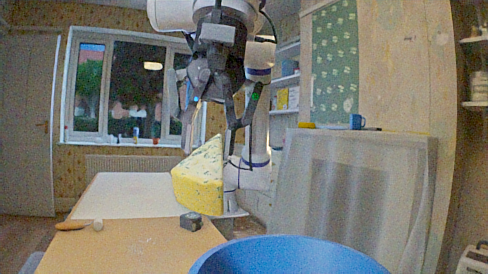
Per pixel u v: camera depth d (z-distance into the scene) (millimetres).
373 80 1452
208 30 225
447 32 962
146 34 2872
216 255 266
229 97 303
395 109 1305
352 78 1617
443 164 1017
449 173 983
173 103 298
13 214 1993
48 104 2144
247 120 309
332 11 1768
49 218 2168
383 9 1336
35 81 2061
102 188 1133
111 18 2585
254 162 1170
